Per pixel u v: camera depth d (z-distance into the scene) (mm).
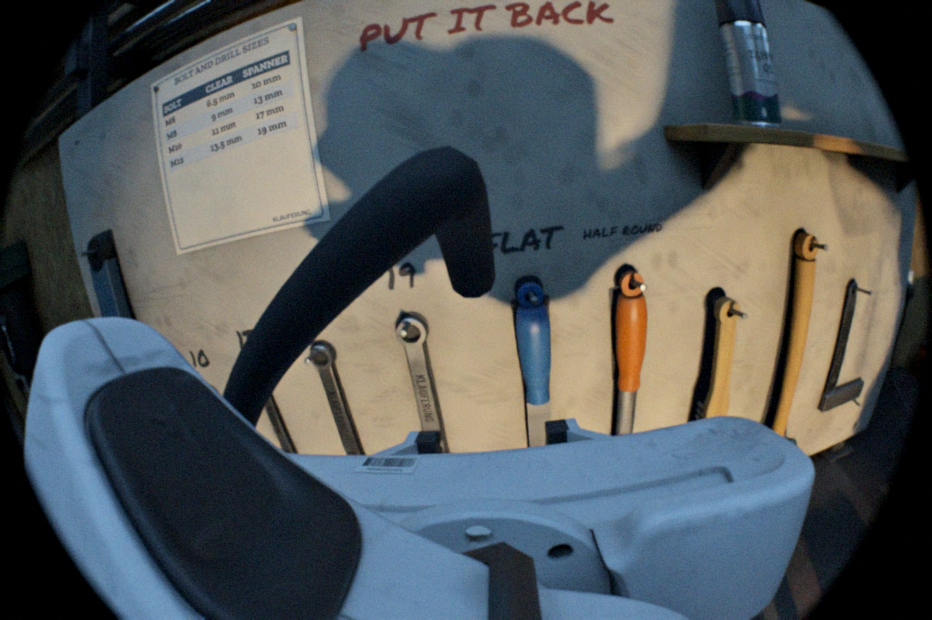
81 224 396
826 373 429
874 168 320
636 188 365
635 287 381
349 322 426
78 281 651
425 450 177
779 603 311
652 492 99
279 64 332
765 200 357
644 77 326
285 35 321
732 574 67
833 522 382
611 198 370
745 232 371
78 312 680
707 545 67
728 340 375
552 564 79
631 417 429
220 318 433
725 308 365
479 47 326
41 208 588
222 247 403
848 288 382
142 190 380
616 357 428
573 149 356
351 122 355
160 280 420
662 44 311
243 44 322
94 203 385
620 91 333
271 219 389
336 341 435
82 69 320
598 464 118
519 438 470
